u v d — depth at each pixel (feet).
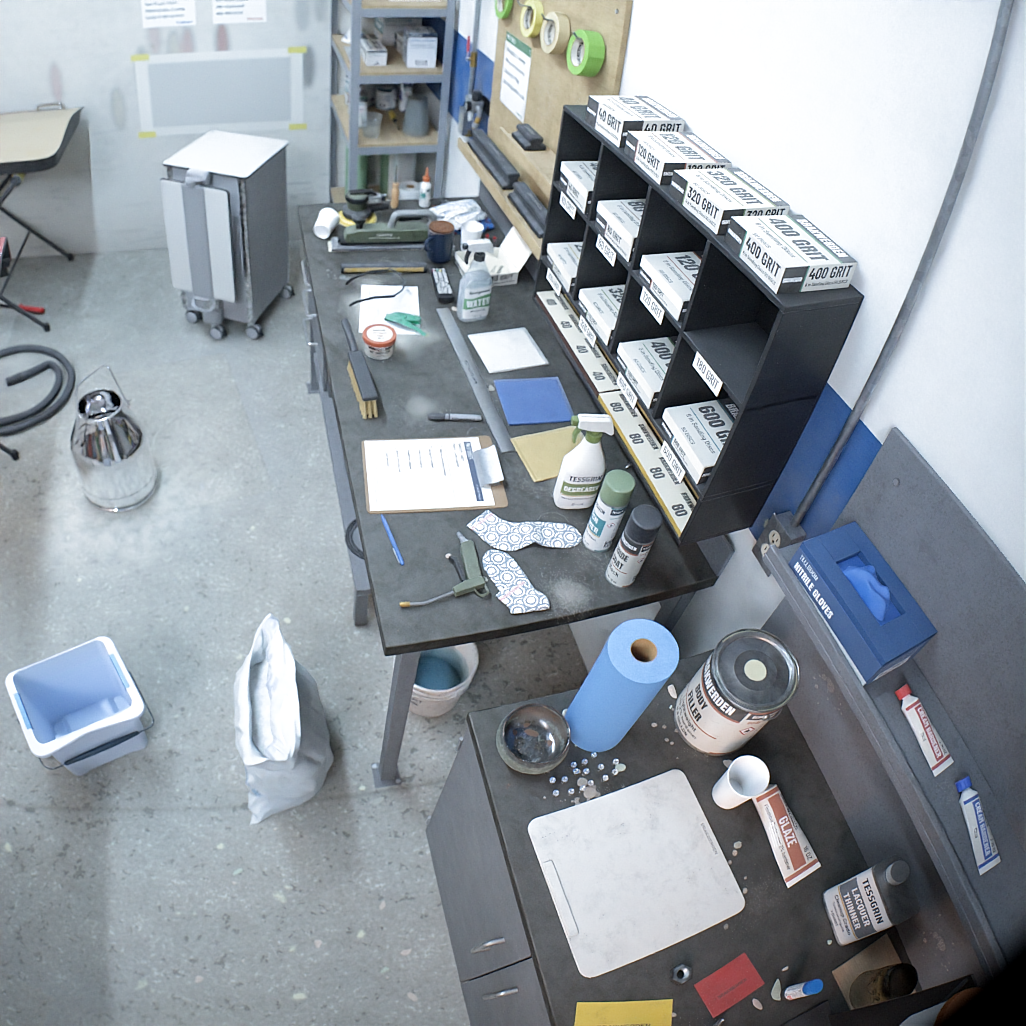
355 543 7.312
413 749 5.908
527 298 7.403
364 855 4.967
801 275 3.182
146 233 13.736
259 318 12.038
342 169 13.685
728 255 3.582
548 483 5.222
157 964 3.935
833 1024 1.598
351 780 5.624
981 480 2.378
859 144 3.184
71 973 3.729
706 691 3.194
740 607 4.196
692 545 4.630
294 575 7.721
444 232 7.705
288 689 4.994
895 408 2.976
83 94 12.158
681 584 4.347
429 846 4.796
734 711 3.002
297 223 14.127
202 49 12.113
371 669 6.695
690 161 4.237
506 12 7.777
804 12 3.472
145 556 7.835
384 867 4.865
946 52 2.523
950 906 1.712
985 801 1.759
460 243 8.372
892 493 2.852
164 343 11.375
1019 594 1.978
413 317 6.923
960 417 2.542
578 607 4.255
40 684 5.571
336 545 8.110
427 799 5.447
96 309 12.123
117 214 13.437
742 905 2.392
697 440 4.028
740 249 3.519
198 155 10.697
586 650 6.638
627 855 2.779
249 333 11.489
